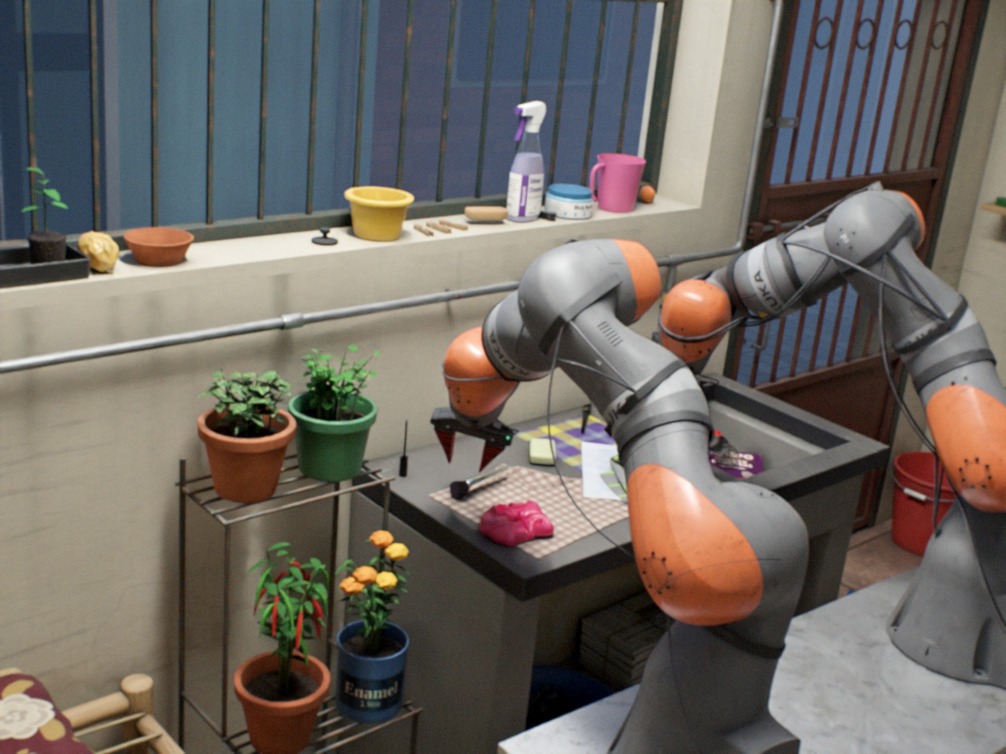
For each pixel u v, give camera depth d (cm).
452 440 231.4
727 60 296.1
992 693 200.6
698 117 303.2
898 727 189.5
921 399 203.1
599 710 186.5
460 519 239.5
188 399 227.5
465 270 262.3
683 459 157.5
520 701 239.4
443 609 241.3
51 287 203.3
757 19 298.5
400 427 264.4
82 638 228.9
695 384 166.5
